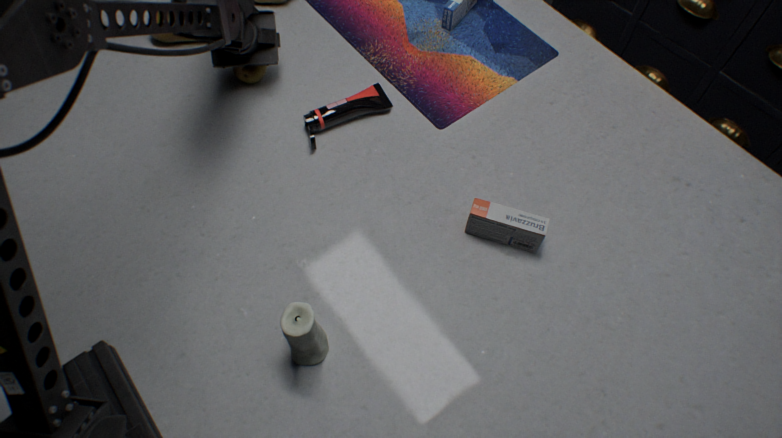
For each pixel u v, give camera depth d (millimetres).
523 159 937
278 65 1043
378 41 1075
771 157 1376
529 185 911
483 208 817
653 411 734
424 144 952
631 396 744
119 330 787
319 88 1015
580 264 840
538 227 801
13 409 477
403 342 779
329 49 1065
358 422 726
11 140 953
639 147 951
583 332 787
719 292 819
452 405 737
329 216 880
